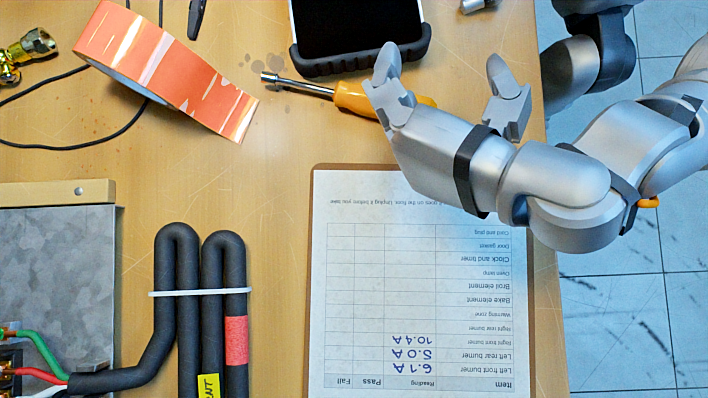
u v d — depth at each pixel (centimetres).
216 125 46.2
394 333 44.3
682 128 25.6
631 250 133.0
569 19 68.4
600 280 132.4
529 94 32.6
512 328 44.0
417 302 44.5
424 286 44.6
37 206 46.1
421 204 45.5
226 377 44.7
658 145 25.1
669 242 133.0
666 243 133.0
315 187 46.0
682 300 131.2
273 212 46.3
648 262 132.5
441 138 29.4
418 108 31.1
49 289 44.0
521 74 47.1
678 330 130.3
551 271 44.9
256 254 45.9
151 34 38.5
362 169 46.2
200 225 46.4
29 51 46.6
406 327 44.3
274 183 46.6
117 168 47.2
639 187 26.7
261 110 47.5
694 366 129.2
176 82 40.8
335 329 44.5
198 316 44.1
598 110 137.6
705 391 128.4
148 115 47.7
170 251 44.4
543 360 44.1
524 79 47.0
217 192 46.7
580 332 131.0
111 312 43.6
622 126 26.4
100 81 48.3
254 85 47.8
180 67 40.6
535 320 44.5
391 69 35.2
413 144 30.3
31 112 48.1
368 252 45.1
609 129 26.7
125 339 45.4
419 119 30.5
